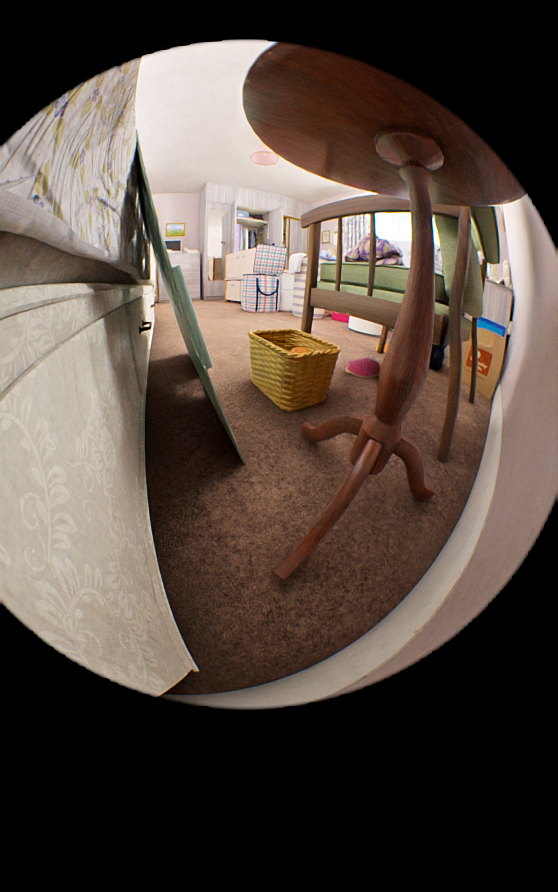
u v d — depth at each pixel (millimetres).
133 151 106
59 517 54
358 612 104
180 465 365
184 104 621
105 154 59
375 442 211
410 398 177
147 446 403
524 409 119
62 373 99
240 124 1082
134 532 146
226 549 221
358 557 188
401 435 218
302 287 1895
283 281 2253
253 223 3608
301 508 285
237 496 310
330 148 138
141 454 303
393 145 74
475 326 475
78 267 130
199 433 456
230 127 1138
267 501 301
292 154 171
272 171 2270
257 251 1857
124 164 99
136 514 176
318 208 519
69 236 60
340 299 571
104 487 124
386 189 197
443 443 316
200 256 3628
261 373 608
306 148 150
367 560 179
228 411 540
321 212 515
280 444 430
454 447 344
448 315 289
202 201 3067
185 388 646
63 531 51
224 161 1972
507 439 163
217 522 262
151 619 65
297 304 2013
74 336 124
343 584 153
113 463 164
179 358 890
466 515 149
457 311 259
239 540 235
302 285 1887
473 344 500
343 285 583
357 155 135
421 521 207
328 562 191
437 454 330
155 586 117
